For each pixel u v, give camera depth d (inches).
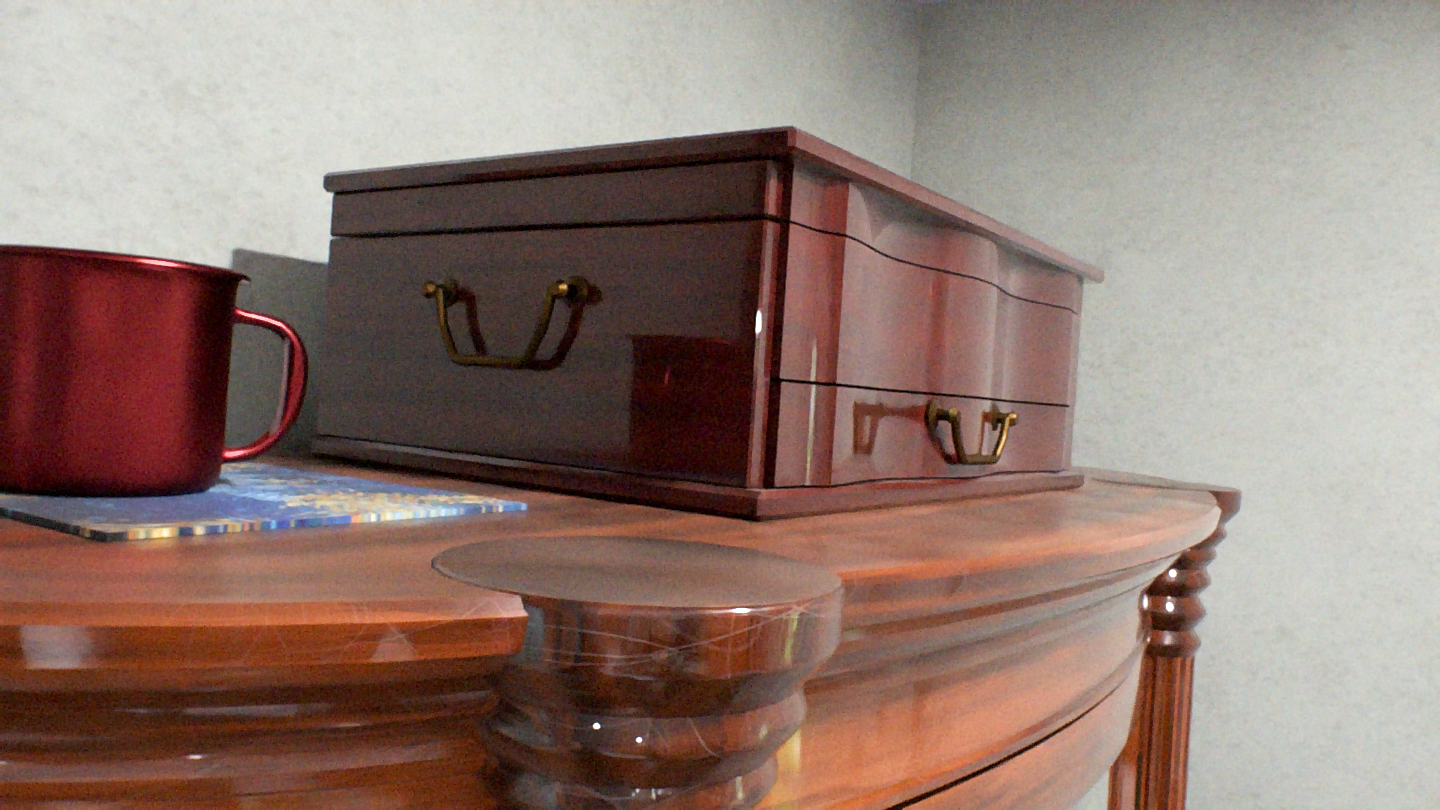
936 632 15.03
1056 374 28.68
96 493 13.97
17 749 9.27
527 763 10.50
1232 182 48.07
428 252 21.99
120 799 9.84
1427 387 43.82
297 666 9.08
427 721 10.29
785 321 17.72
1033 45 53.21
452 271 21.56
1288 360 46.60
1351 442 45.20
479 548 12.33
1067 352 29.09
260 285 25.92
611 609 9.74
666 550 13.12
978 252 23.66
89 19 22.37
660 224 18.64
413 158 29.51
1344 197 45.67
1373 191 45.10
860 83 51.22
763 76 44.07
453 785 11.27
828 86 48.64
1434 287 43.81
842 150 18.24
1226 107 48.31
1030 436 27.94
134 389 14.09
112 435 13.96
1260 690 46.73
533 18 33.02
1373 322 44.93
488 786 10.97
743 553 13.29
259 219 25.80
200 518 12.87
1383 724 44.22
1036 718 19.73
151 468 14.30
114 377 13.95
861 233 19.40
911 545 15.43
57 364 13.72
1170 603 33.68
